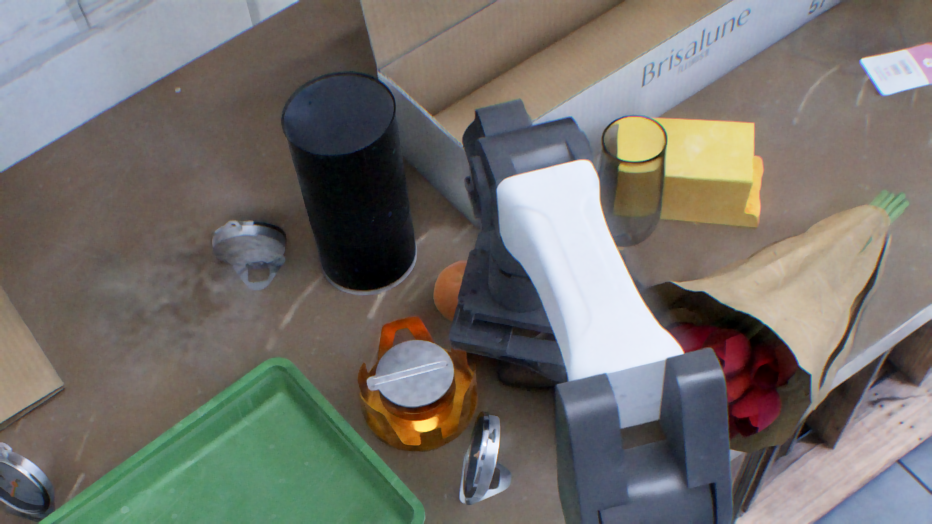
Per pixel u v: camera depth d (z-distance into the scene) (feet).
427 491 3.150
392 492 3.043
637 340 1.936
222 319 3.547
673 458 2.002
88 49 3.855
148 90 4.098
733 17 3.442
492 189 2.315
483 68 3.744
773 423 3.003
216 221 3.741
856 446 5.352
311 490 3.197
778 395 2.771
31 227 3.873
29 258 3.807
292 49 4.073
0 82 3.763
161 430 3.391
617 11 3.882
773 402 2.748
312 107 3.134
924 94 3.515
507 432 3.194
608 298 2.004
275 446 3.283
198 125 3.968
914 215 3.307
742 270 2.856
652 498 1.982
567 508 2.111
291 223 3.683
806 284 2.806
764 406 2.742
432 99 3.716
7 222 3.905
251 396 3.291
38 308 3.696
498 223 2.353
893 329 3.143
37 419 3.487
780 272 2.862
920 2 3.704
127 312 3.624
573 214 2.144
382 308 3.464
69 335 3.620
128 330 3.589
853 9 3.734
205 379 3.450
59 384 3.480
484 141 2.318
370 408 3.069
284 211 3.712
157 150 3.944
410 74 3.559
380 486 3.105
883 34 3.661
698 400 1.868
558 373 3.039
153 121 4.016
